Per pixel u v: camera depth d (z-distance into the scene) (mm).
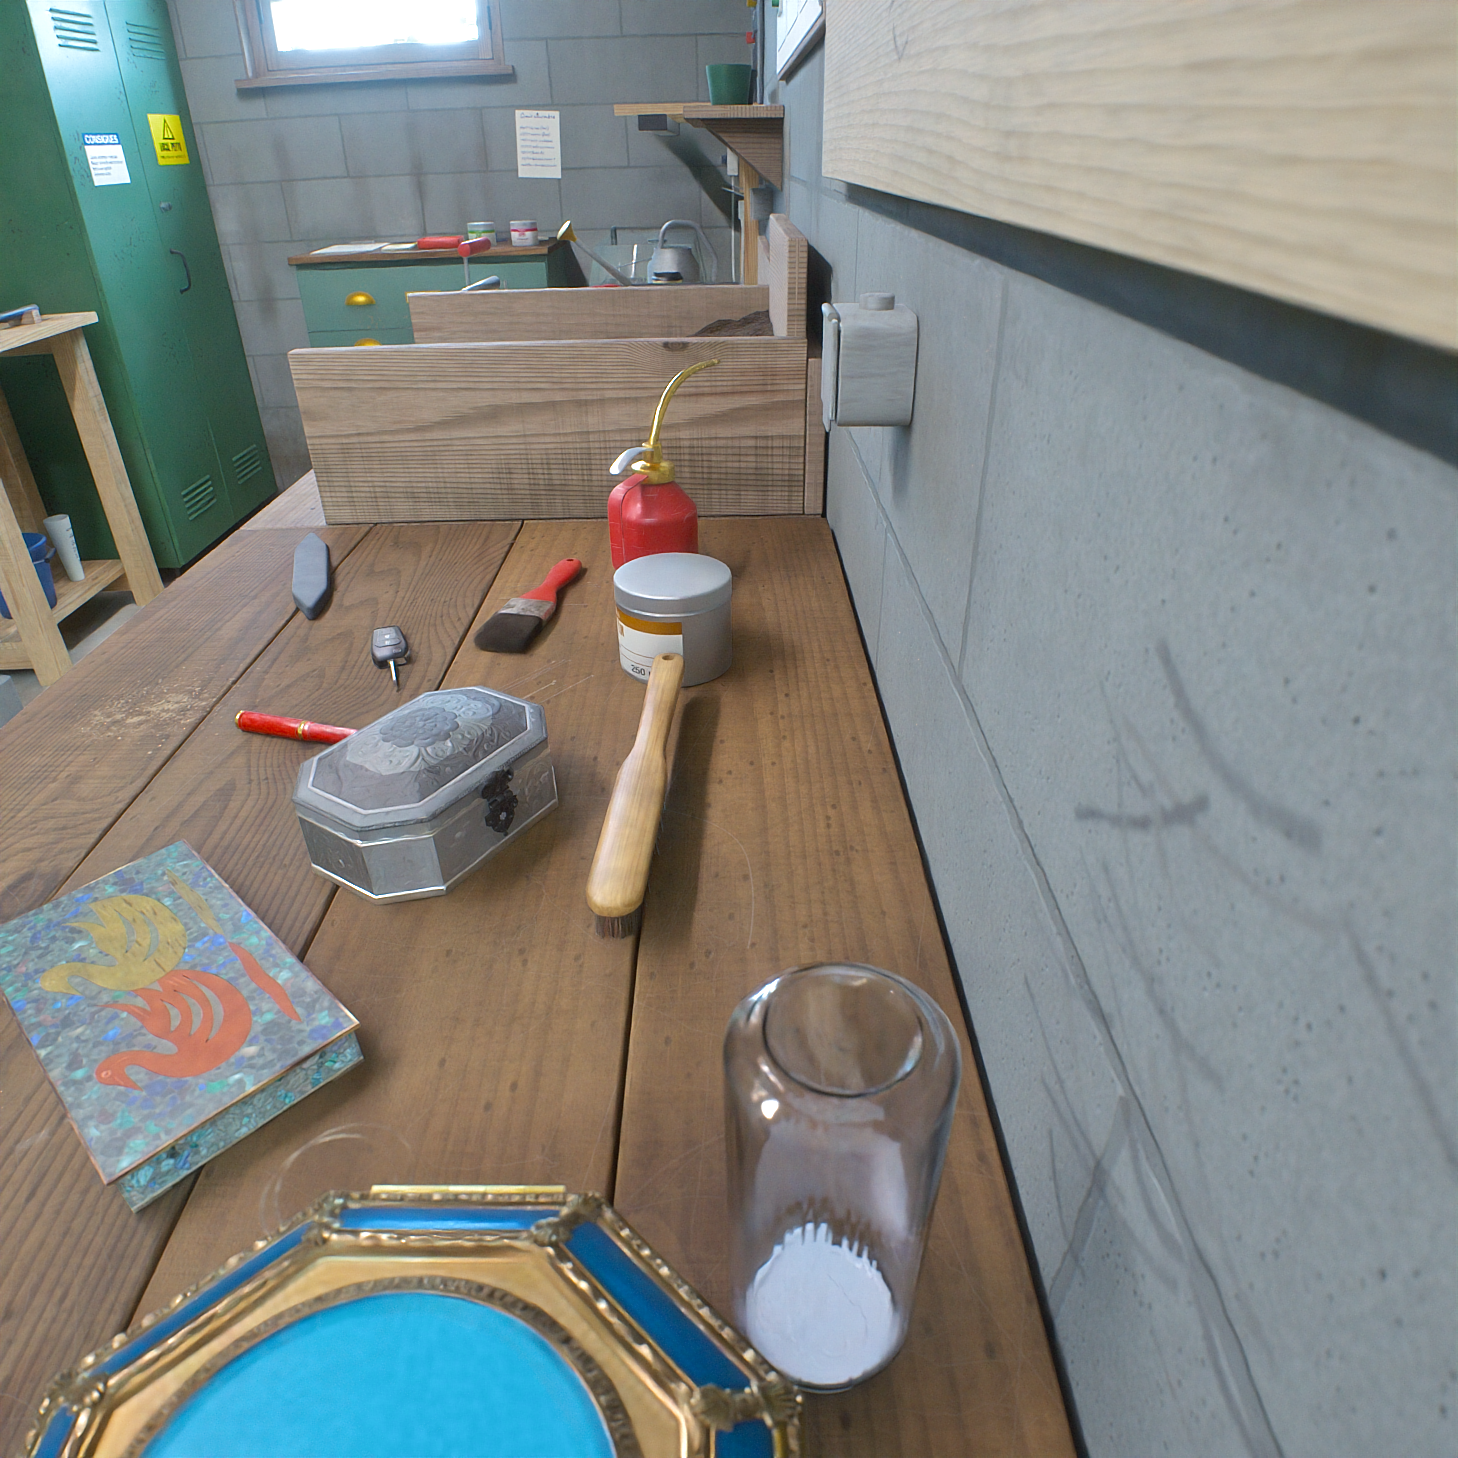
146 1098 389
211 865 562
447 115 3177
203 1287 254
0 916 522
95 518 3071
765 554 975
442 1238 252
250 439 3616
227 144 3199
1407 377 156
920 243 558
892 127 513
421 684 749
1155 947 262
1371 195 131
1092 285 293
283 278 3441
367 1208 271
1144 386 262
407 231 3370
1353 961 175
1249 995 212
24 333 2366
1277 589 199
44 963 455
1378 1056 167
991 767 431
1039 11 268
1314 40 141
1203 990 234
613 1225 273
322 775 534
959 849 494
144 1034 418
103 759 662
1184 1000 245
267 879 551
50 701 734
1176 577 246
